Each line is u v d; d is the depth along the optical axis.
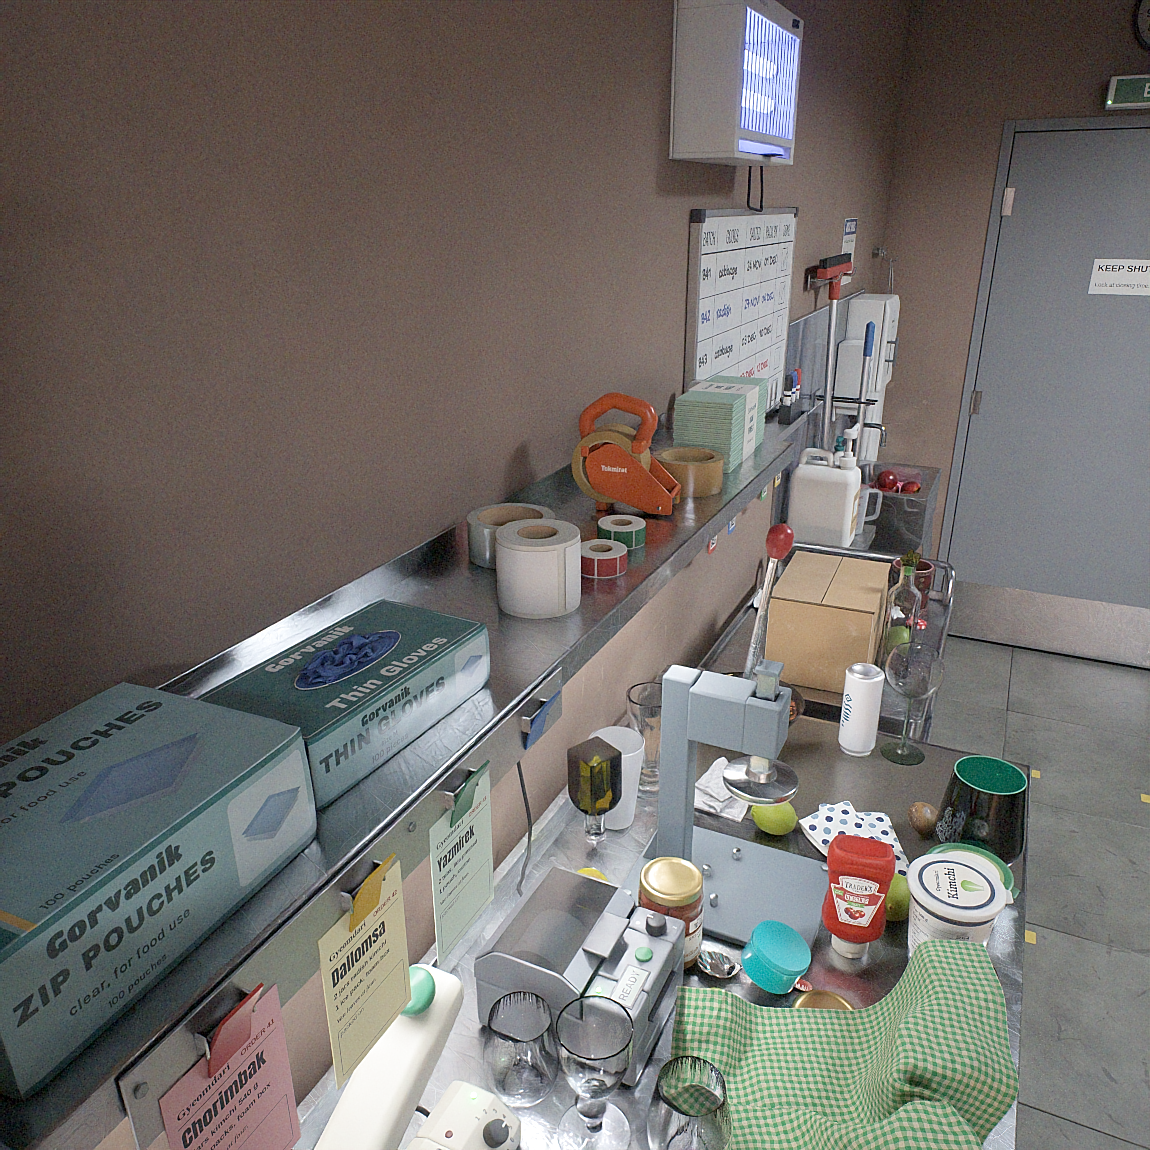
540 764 1.465
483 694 0.792
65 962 0.440
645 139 1.446
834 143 2.635
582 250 1.311
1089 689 3.682
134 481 0.698
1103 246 3.397
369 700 0.668
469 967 1.224
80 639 0.678
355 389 0.913
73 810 0.503
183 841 0.500
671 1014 1.152
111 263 0.652
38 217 0.600
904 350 3.815
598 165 1.314
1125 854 2.752
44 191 0.601
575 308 1.320
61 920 0.435
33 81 0.583
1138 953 2.391
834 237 2.840
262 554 0.833
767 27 1.608
